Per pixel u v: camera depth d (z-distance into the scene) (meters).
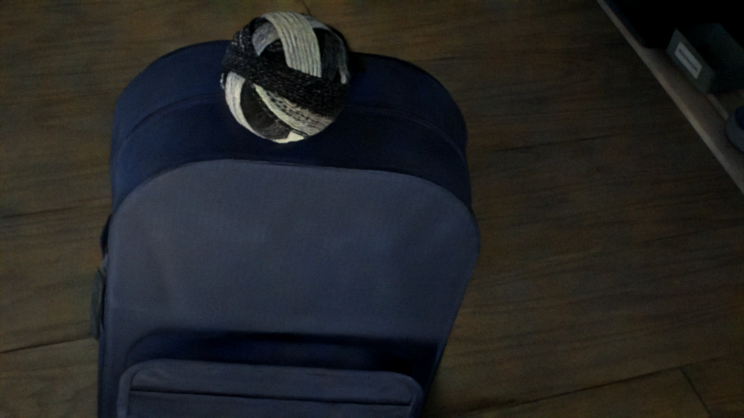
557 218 1.613
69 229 1.444
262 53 0.898
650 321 1.517
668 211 1.663
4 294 1.361
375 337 1.098
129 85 1.047
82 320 1.358
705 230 1.653
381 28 1.822
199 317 1.055
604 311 1.514
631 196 1.670
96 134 1.561
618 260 1.580
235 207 0.967
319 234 0.995
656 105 1.821
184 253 0.997
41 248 1.417
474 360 1.424
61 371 1.306
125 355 1.093
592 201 1.648
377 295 1.051
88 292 1.386
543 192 1.642
